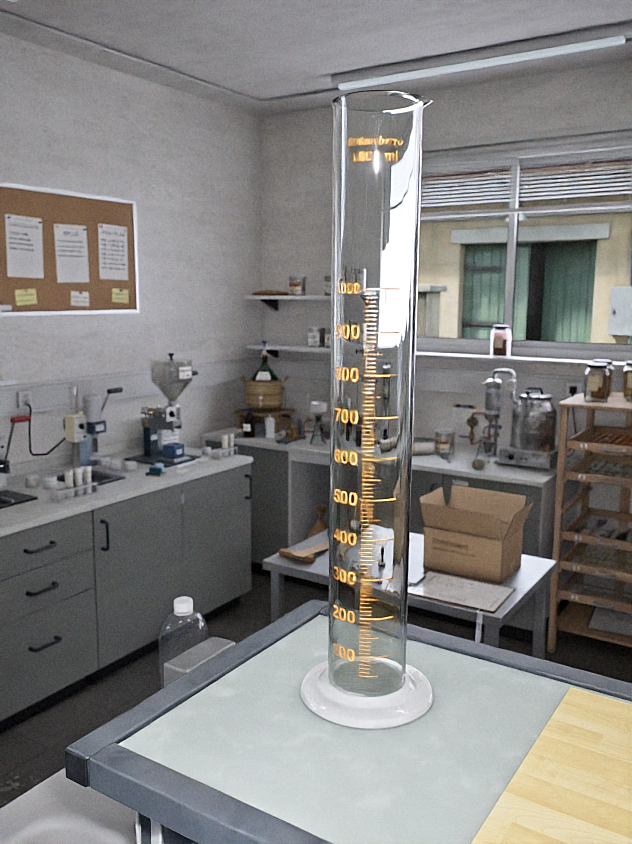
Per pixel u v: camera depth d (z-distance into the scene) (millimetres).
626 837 493
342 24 3513
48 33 3673
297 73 4299
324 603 849
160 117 4575
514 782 546
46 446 4107
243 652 734
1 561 3079
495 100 4470
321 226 5214
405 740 600
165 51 3924
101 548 3510
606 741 596
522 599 2515
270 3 3263
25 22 3464
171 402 4189
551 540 4104
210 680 684
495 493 2820
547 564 2801
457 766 568
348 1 3237
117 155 4329
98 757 571
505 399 4671
